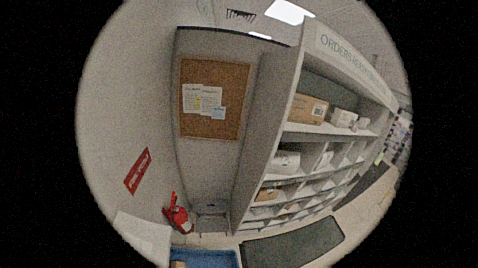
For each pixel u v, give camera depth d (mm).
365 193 1736
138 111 392
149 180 468
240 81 787
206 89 770
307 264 688
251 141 810
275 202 782
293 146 866
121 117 284
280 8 1144
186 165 1032
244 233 1120
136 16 209
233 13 1557
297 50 357
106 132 211
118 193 223
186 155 983
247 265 752
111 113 231
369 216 1118
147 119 475
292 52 389
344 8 629
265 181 601
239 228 993
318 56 358
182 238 796
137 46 288
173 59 654
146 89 433
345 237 919
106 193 166
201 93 775
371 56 1233
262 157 595
